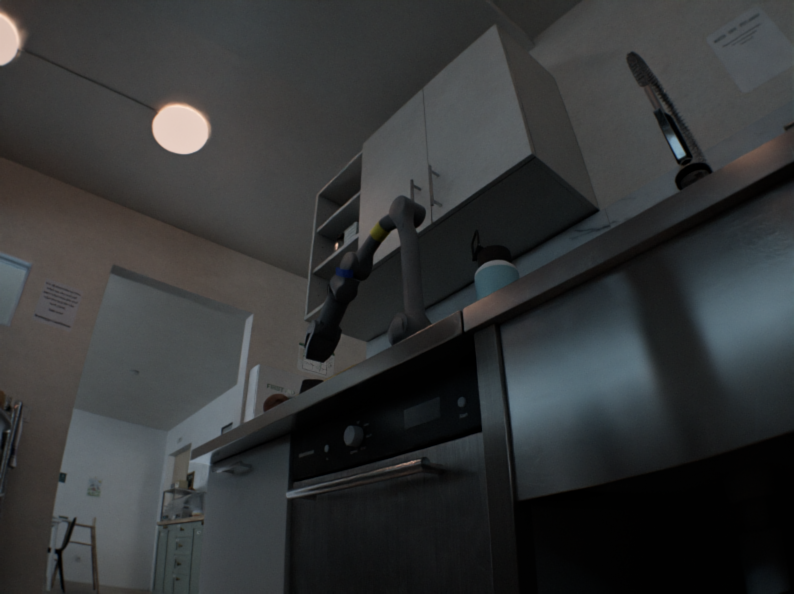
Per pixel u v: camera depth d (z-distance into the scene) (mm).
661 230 517
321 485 901
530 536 569
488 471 615
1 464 1500
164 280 2876
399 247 1628
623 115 1498
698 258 492
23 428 2021
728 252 465
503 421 625
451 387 804
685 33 1373
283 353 3267
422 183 1637
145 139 2407
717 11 1289
